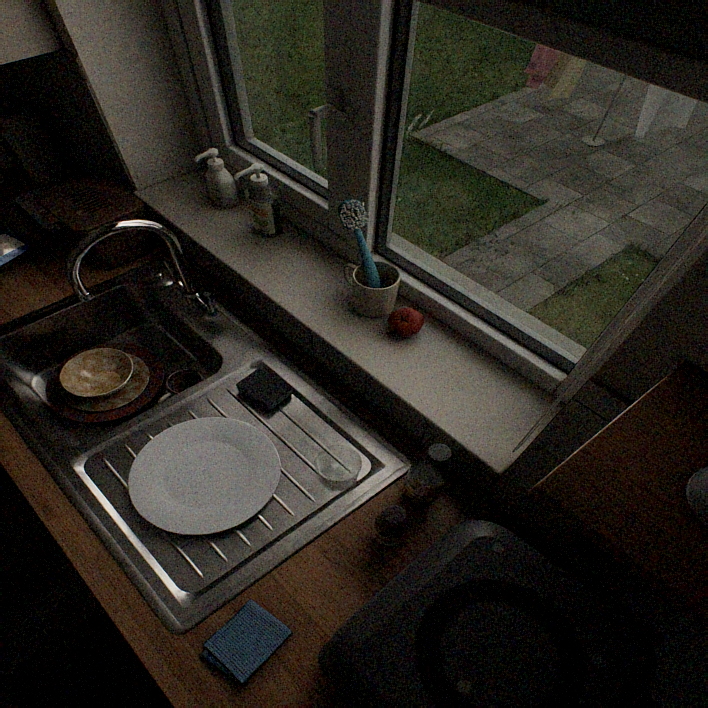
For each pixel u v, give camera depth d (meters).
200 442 1.055
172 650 0.836
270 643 0.835
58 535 0.944
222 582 0.897
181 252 1.089
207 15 1.014
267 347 1.207
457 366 1.010
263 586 0.897
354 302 1.069
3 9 0.954
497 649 0.590
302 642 0.846
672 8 0.363
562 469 0.411
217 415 1.104
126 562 0.913
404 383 0.985
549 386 0.960
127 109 1.172
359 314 1.088
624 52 0.393
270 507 0.985
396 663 0.580
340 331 1.059
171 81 1.187
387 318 1.082
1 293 1.302
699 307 0.437
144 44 1.095
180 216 1.272
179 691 0.803
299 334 1.152
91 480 1.012
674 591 0.358
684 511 0.392
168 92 1.201
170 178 1.367
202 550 0.935
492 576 0.638
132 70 1.118
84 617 1.638
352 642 0.595
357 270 1.037
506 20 0.440
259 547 0.940
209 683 0.810
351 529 0.958
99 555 0.924
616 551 0.378
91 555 0.923
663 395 0.454
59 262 1.372
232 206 1.299
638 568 0.372
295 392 1.137
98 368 1.330
